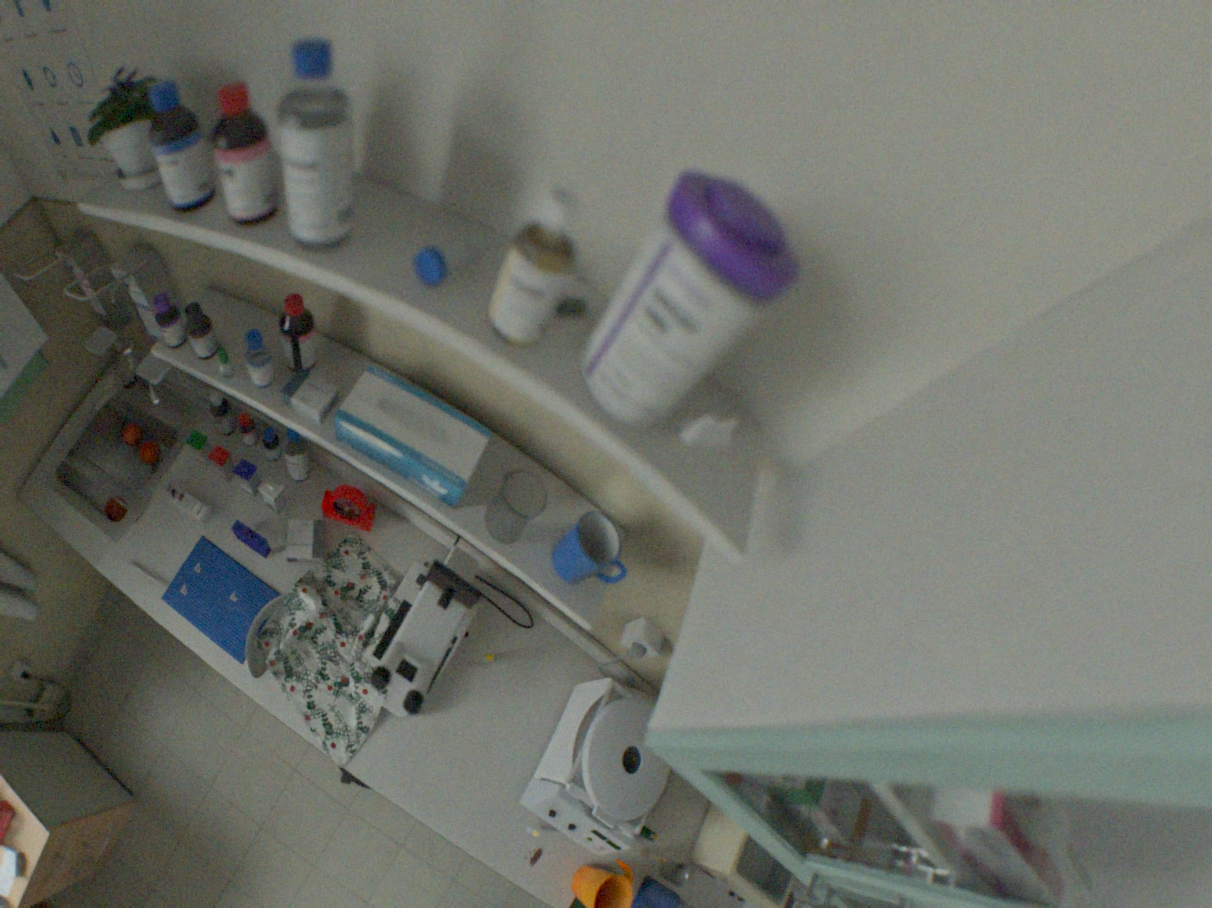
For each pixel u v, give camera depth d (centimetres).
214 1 24.0
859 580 21.7
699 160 19.5
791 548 31.6
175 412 120.9
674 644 79.9
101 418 125.2
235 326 72.6
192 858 184.6
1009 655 9.5
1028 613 8.9
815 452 30.4
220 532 114.3
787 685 26.8
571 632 105.5
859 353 20.5
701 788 43.5
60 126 45.7
